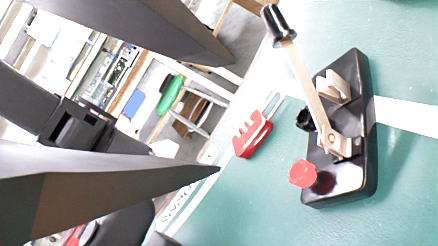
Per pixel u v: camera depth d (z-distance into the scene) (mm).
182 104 2849
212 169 73
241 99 239
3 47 2392
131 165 66
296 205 102
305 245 79
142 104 5059
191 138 2072
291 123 150
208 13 4050
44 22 2477
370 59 108
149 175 62
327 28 162
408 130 64
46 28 2469
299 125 113
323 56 153
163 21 78
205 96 1657
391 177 61
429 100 60
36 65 7966
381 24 109
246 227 124
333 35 152
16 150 69
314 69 156
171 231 195
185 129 2119
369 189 64
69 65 7415
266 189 133
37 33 2471
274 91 192
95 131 306
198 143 1904
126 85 1772
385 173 65
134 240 159
